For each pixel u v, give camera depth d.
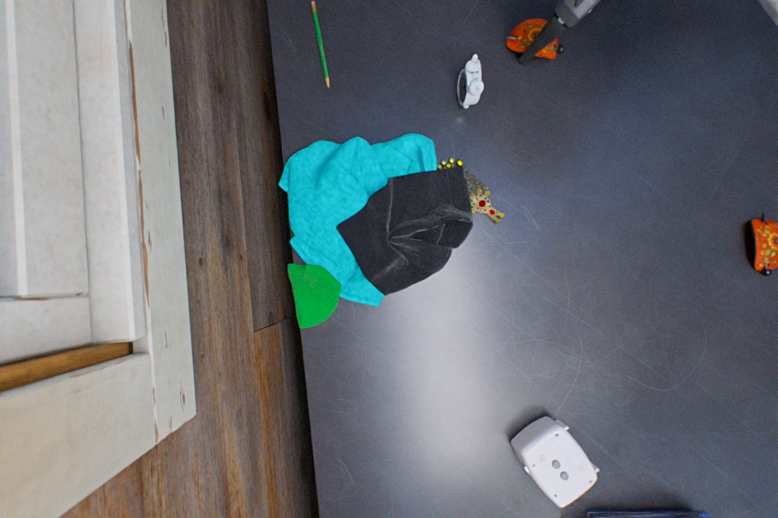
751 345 0.603
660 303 0.607
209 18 0.607
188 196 0.468
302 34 0.634
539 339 0.603
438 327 0.604
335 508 0.585
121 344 0.315
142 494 0.332
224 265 0.564
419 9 0.638
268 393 0.711
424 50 0.633
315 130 0.624
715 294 0.608
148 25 0.379
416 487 0.588
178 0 0.496
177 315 0.376
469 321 0.604
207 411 0.458
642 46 0.635
